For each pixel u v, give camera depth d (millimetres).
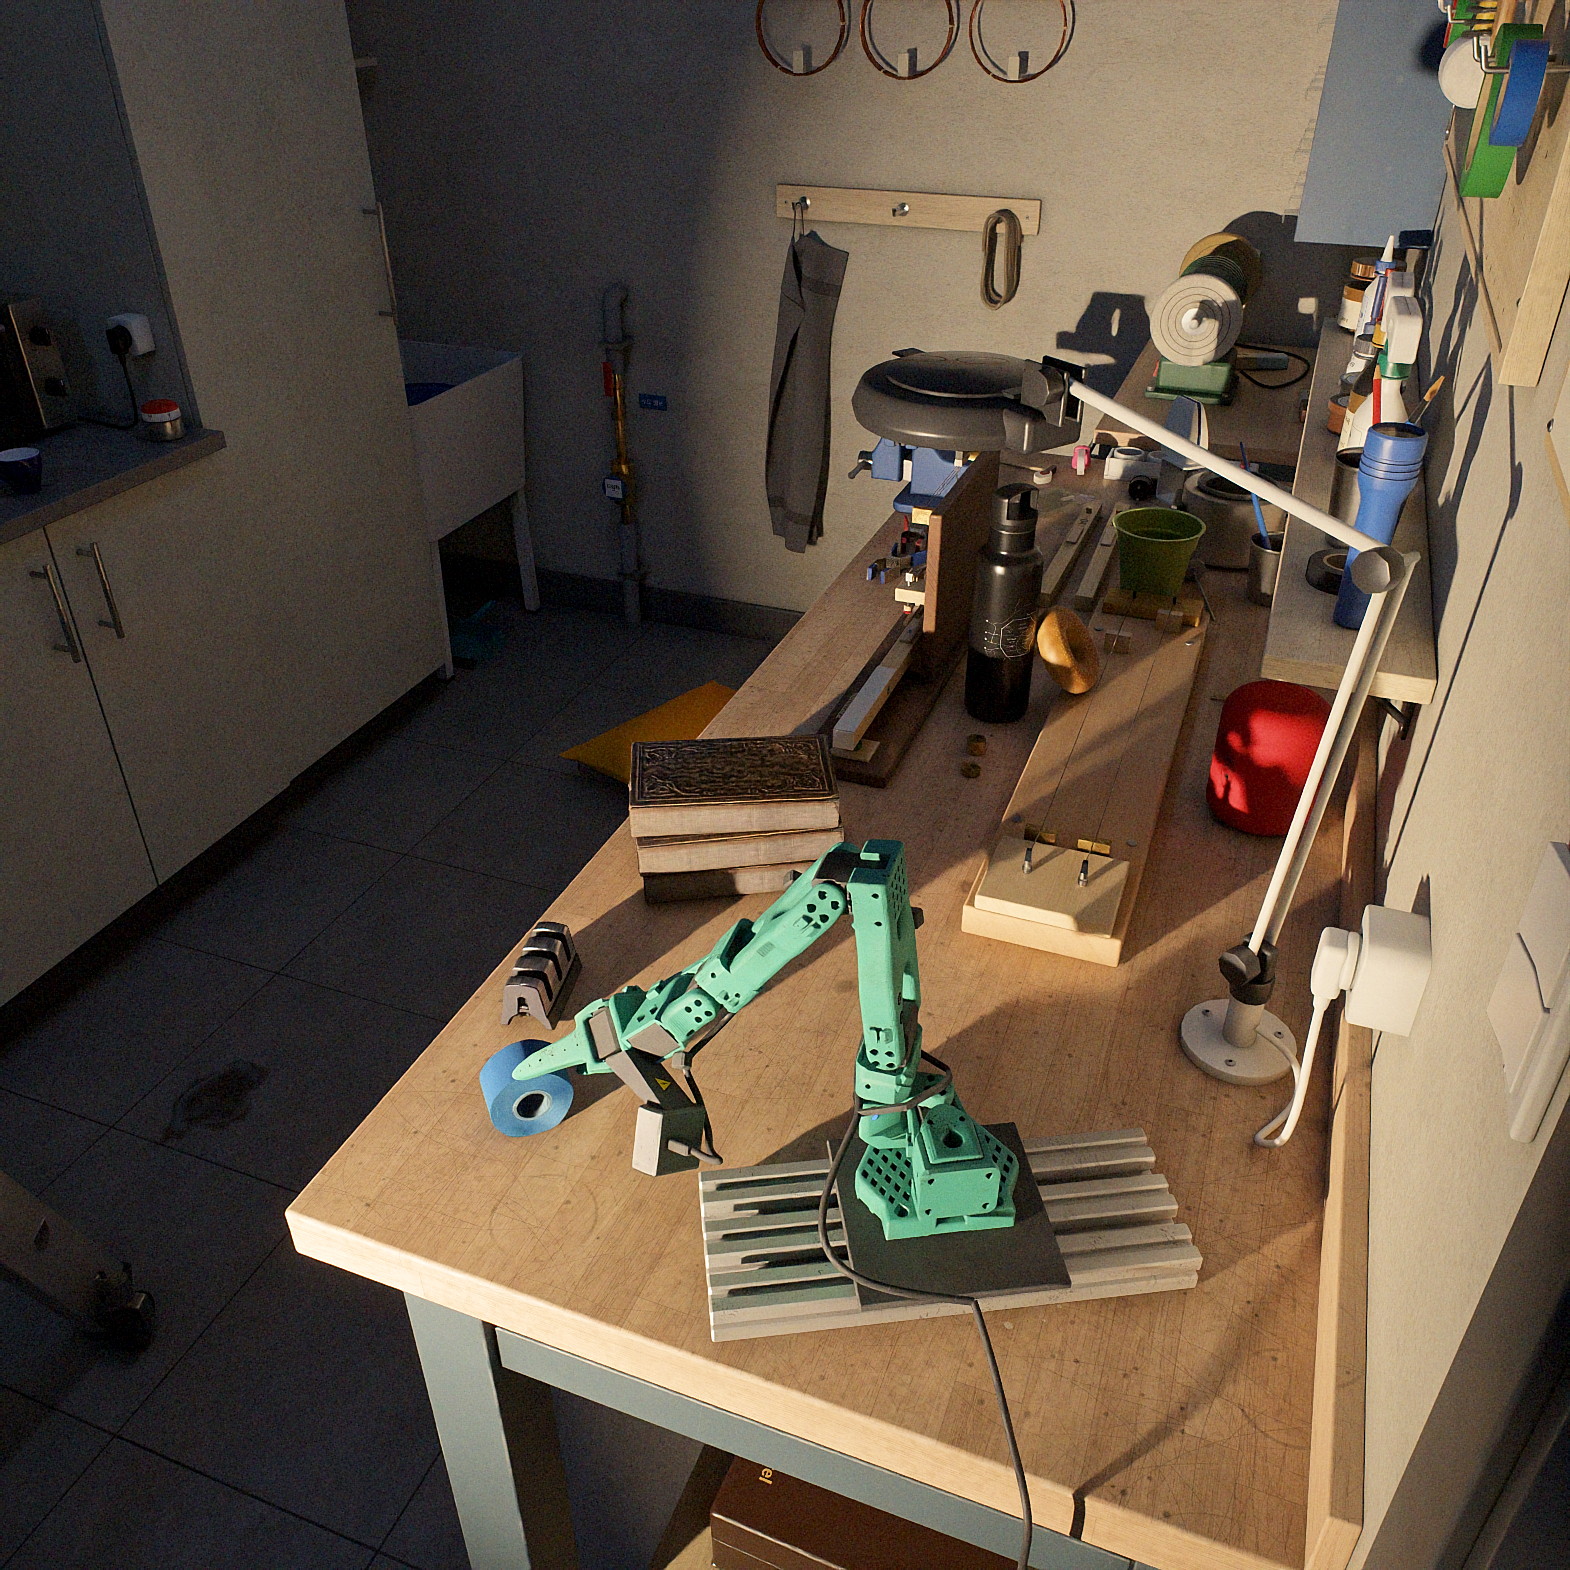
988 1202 841
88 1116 2142
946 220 2871
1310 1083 1030
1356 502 1205
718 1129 990
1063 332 2916
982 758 1439
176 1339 1801
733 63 2883
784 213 2990
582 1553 1562
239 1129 2118
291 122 2444
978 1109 1007
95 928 2339
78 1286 1697
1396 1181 784
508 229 3271
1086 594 1747
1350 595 1082
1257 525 1823
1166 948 1168
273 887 2659
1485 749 783
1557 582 683
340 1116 2142
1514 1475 461
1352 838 1227
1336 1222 856
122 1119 2136
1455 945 753
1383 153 1969
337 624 2842
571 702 3304
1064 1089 1025
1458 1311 584
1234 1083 1029
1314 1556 708
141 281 2269
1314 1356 832
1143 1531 751
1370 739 1356
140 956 2479
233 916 2580
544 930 1113
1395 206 1997
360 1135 985
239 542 2525
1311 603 1141
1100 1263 854
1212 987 1125
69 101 2139
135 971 2443
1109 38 2604
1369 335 1670
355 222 2655
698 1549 1380
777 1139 982
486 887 2659
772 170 2968
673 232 3123
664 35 2906
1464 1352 514
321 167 2538
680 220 3102
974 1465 779
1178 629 1629
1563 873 505
